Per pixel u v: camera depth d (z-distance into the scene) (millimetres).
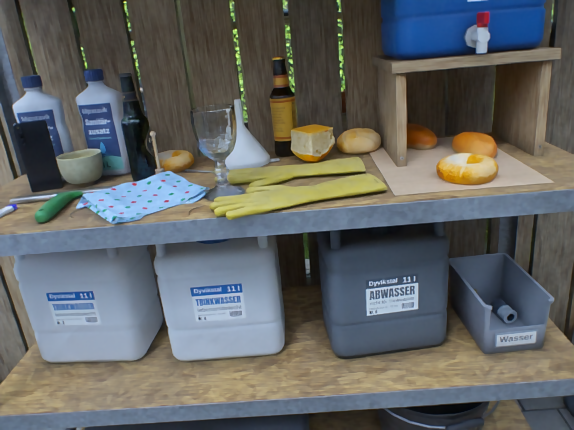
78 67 1236
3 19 1197
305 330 1193
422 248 988
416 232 1018
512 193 825
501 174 908
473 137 1000
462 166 865
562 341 1065
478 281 1226
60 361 1146
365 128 1169
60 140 1108
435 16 921
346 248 984
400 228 1027
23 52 1225
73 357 1135
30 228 868
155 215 873
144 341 1137
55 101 1087
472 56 924
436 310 1043
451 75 1236
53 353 1135
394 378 1005
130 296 1083
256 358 1108
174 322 1069
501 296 1234
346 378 1019
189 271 1024
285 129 1156
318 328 1196
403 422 1139
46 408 1013
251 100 1263
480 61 926
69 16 1193
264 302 1053
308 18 1191
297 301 1322
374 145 1132
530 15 918
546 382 965
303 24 1196
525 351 1046
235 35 3582
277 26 1198
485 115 1271
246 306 1056
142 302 1138
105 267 1040
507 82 1099
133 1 1180
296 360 1089
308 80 1244
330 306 1038
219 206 856
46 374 1120
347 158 1055
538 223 1378
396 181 925
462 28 926
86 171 1062
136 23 1198
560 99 1254
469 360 1036
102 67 1236
